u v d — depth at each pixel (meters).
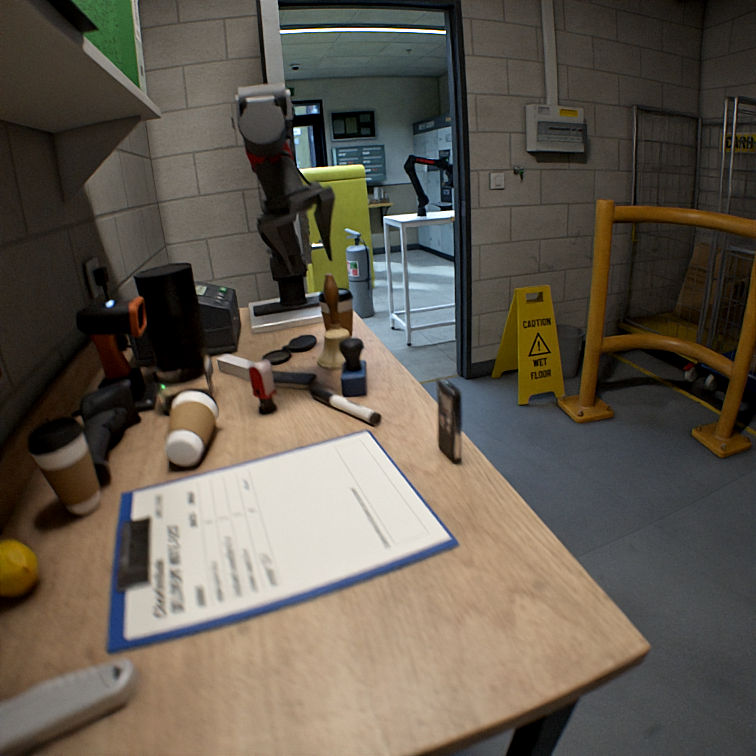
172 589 0.363
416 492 0.471
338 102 5.788
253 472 0.521
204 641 0.319
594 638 0.295
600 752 0.829
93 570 0.385
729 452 1.756
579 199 2.474
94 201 1.016
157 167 1.830
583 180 2.435
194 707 0.266
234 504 0.469
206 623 0.332
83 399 0.594
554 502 1.676
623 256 2.717
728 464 1.717
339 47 4.193
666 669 0.982
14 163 0.600
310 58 4.525
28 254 0.644
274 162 0.591
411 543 0.403
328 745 0.243
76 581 0.371
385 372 0.761
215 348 0.881
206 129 1.829
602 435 2.051
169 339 0.733
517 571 0.366
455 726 0.249
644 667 1.003
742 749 0.790
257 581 0.372
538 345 2.354
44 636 0.310
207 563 0.392
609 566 1.353
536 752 0.360
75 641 0.309
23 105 0.510
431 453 0.540
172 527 0.438
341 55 4.526
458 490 0.474
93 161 0.800
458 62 2.005
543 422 2.208
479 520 0.429
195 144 1.841
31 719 0.233
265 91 0.579
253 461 0.544
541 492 1.738
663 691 0.929
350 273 3.833
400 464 0.525
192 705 0.267
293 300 1.071
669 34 2.208
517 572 0.365
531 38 2.036
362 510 0.450
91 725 0.246
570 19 2.038
